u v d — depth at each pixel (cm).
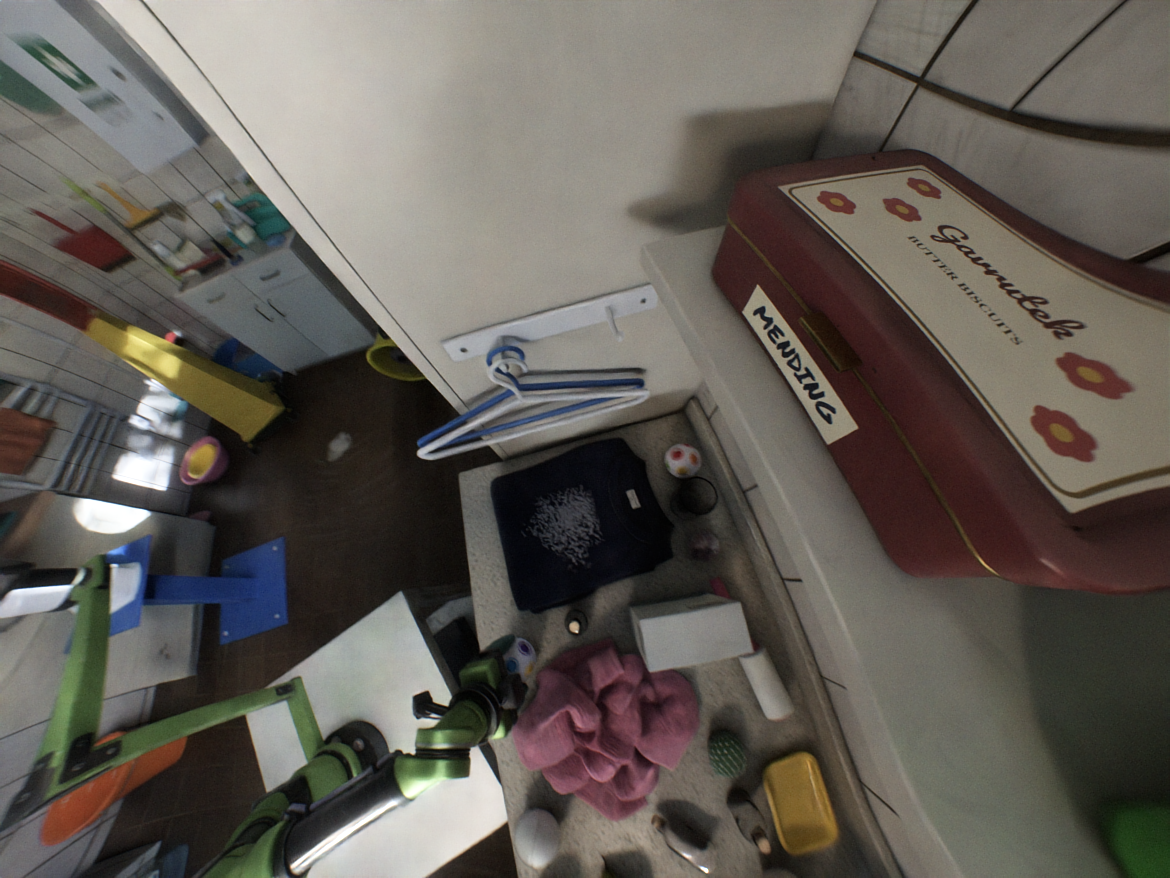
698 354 18.7
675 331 45.1
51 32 78.4
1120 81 10.7
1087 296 9.5
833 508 13.3
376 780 27.3
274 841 23.8
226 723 121.4
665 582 57.0
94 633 39.0
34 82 84.1
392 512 160.4
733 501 58.0
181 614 132.3
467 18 14.5
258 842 24.0
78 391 132.6
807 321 12.1
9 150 100.5
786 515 13.9
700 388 64.2
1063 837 7.9
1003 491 7.2
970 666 9.7
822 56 18.4
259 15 12.1
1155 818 7.7
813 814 37.8
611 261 31.8
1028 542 6.7
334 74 15.0
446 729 29.5
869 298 10.6
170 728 40.1
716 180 26.3
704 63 18.4
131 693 121.3
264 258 138.2
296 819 25.9
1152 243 10.8
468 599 124.4
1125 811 7.8
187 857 100.5
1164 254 10.6
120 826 107.3
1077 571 6.1
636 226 28.9
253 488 177.2
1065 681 9.1
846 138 21.9
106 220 126.1
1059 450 7.4
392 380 199.0
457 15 14.3
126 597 90.9
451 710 34.3
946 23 13.8
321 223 21.9
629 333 43.0
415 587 142.7
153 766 105.9
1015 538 6.9
